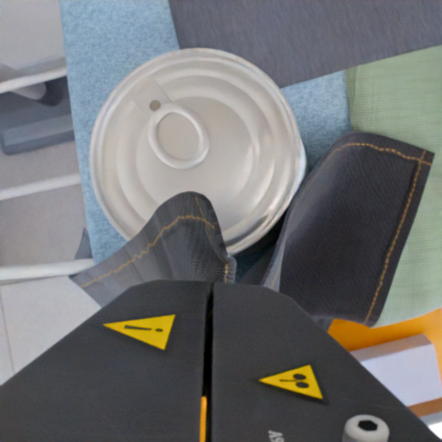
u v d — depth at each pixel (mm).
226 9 346
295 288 338
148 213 243
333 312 339
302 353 112
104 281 315
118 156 246
